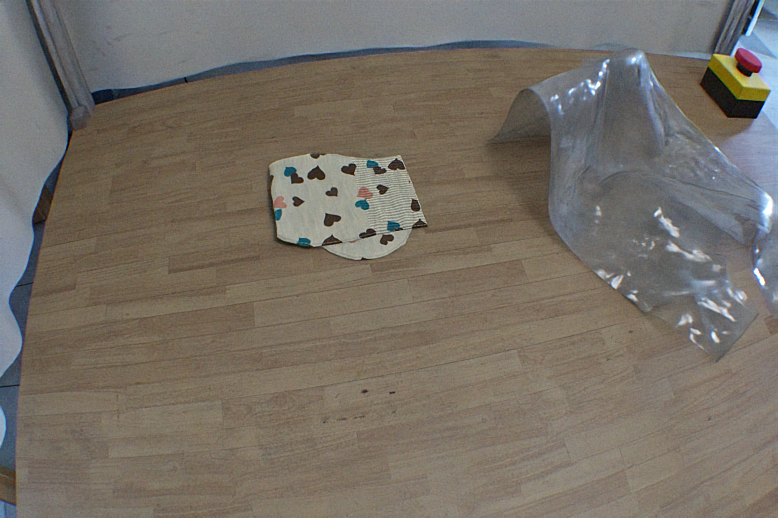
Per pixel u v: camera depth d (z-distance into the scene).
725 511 0.263
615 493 0.278
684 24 0.551
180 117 0.466
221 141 0.445
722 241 0.397
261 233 0.386
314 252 0.378
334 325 0.344
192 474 0.281
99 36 0.437
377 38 0.525
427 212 0.402
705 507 0.267
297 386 0.319
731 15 0.519
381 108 0.473
